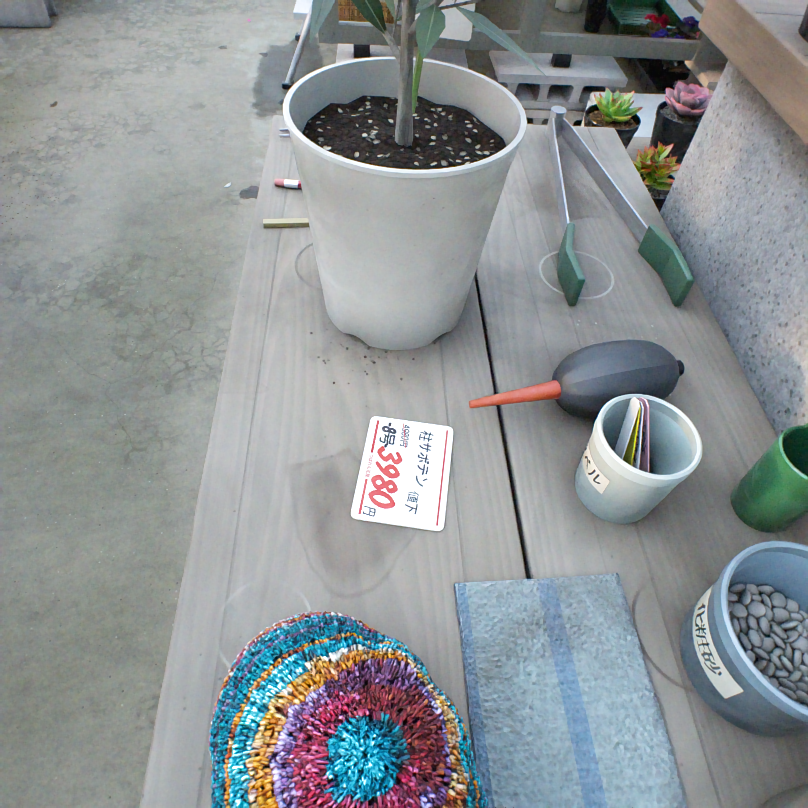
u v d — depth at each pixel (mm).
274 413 409
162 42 2191
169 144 1748
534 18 1659
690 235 565
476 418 416
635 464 358
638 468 355
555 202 589
